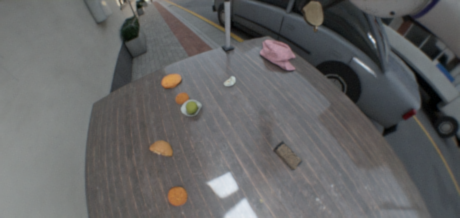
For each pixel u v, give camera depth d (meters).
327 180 0.296
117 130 0.410
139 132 0.408
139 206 0.264
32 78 0.240
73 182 0.341
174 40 2.633
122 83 1.478
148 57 2.264
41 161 0.215
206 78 0.559
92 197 0.250
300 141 0.380
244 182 0.318
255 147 0.378
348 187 0.270
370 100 0.916
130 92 0.529
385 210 0.184
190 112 0.437
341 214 0.226
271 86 0.525
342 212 0.229
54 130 0.343
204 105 0.473
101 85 0.968
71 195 0.291
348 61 0.986
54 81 0.400
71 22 0.571
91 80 0.817
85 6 0.780
